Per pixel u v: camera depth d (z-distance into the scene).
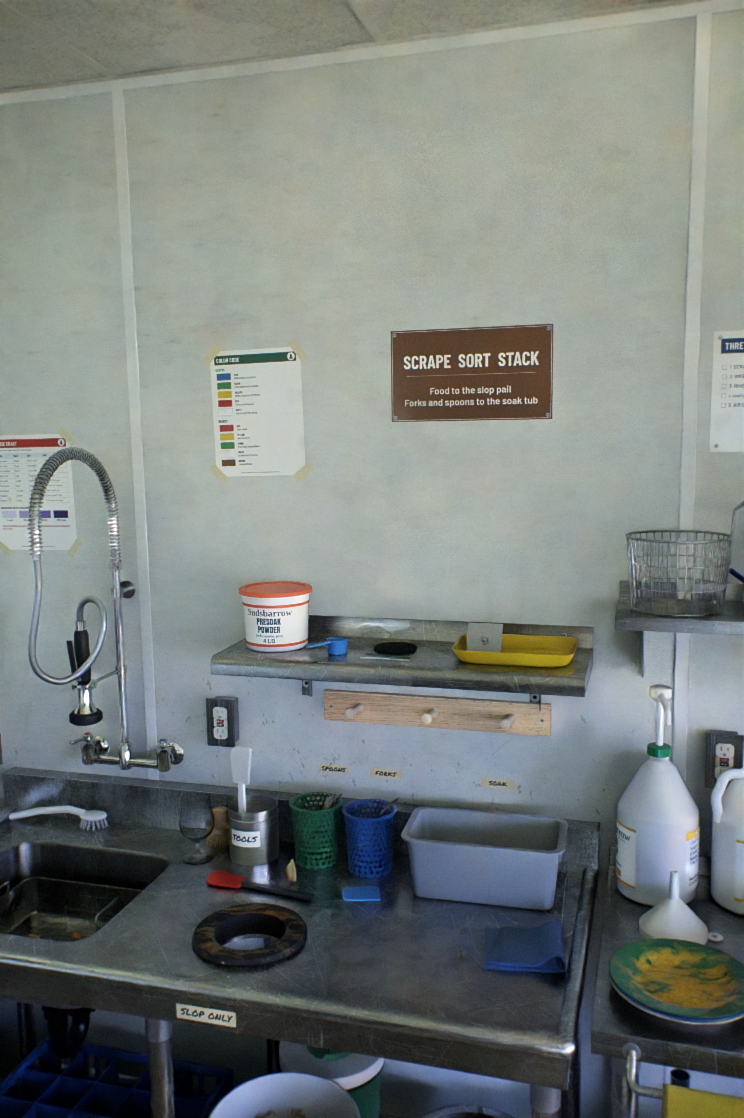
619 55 1.880
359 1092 2.077
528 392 2.015
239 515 2.240
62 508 2.369
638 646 2.028
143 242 2.211
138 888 2.243
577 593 2.048
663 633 2.010
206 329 2.198
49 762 2.486
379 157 2.035
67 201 2.249
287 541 2.216
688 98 1.857
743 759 2.002
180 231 2.182
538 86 1.928
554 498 2.033
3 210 2.298
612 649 2.044
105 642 2.390
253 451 2.207
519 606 2.087
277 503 2.210
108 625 2.380
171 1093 1.769
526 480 2.044
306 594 2.076
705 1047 1.478
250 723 2.309
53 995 1.761
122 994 1.718
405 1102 2.336
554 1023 1.573
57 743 2.471
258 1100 2.006
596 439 1.992
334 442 2.151
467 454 2.072
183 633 2.325
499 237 1.990
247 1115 1.994
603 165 1.915
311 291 2.117
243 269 2.153
